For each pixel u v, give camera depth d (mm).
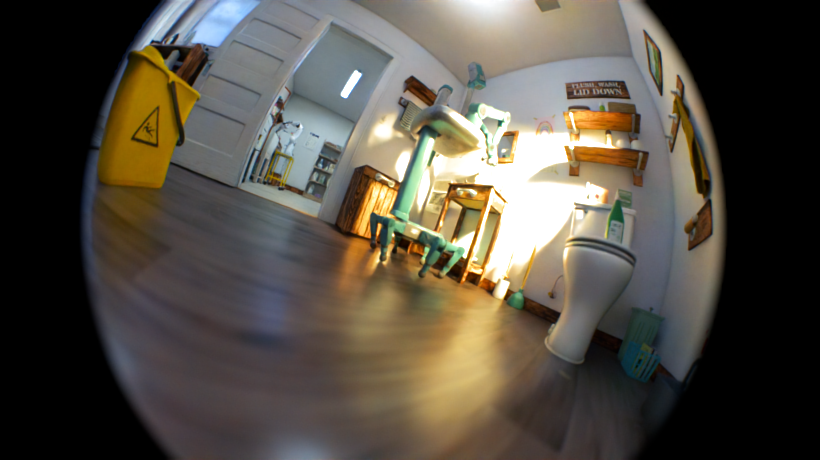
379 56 1752
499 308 932
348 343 290
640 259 477
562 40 816
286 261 499
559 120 1135
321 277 517
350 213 1563
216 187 877
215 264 268
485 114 1103
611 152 641
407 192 1148
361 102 3900
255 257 412
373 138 1868
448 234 1950
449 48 1757
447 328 500
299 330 261
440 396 223
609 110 619
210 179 998
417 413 180
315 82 3355
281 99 2844
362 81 3067
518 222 1347
